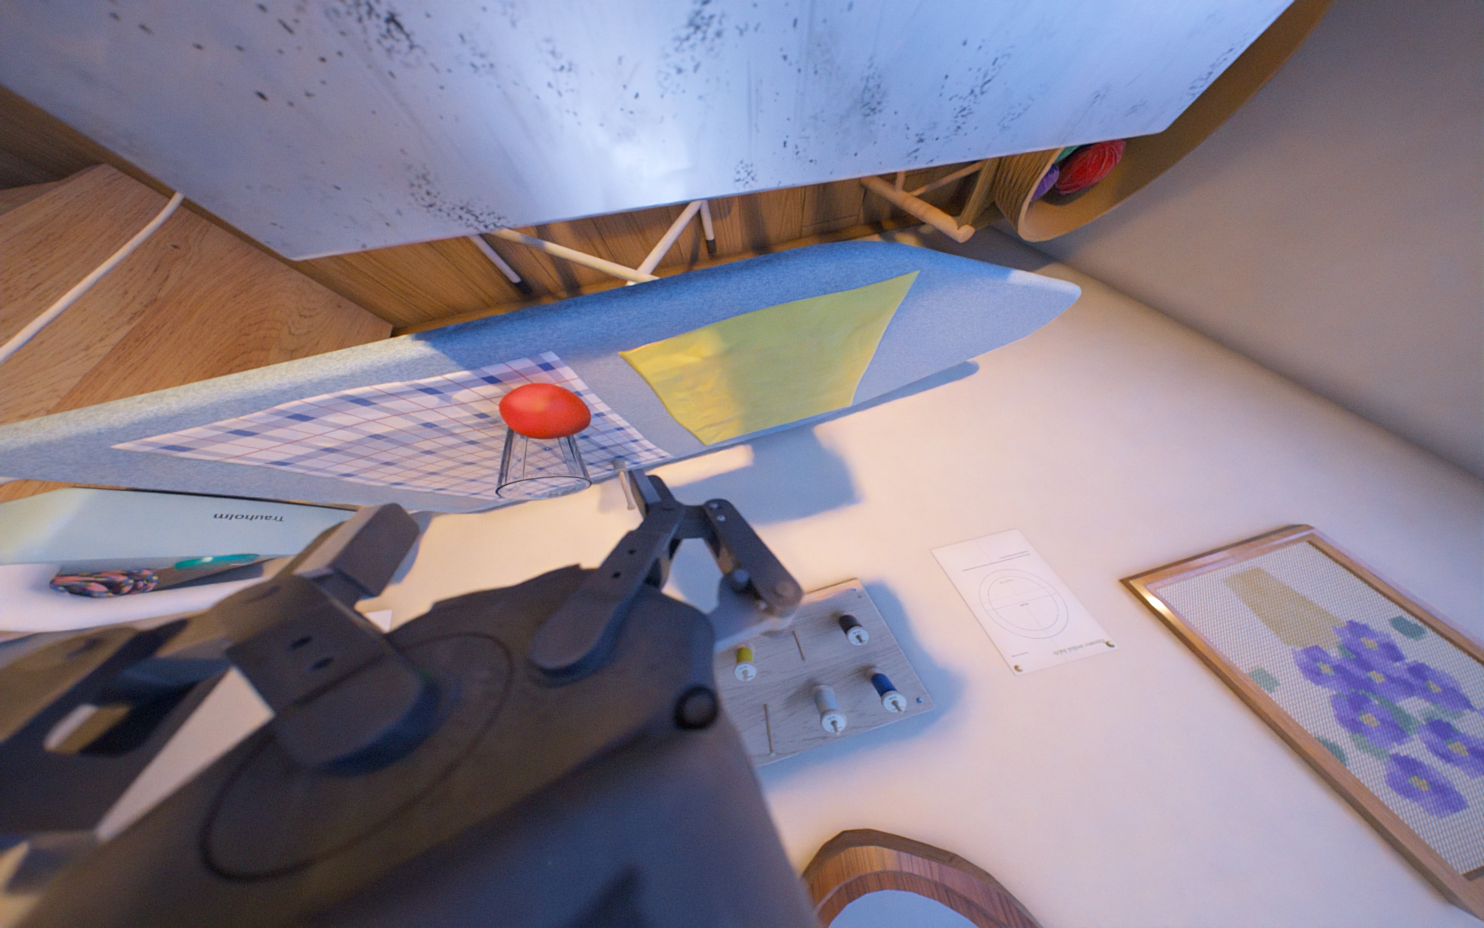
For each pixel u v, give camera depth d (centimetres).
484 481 38.5
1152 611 38.1
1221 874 28.0
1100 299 67.1
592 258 47.0
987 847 29.8
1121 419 52.0
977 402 56.0
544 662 5.0
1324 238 45.5
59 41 6.7
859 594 40.6
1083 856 29.1
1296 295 49.5
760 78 10.2
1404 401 45.5
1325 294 47.3
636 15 8.4
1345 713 32.1
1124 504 45.0
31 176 44.9
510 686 5.2
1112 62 12.5
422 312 79.2
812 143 12.3
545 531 50.0
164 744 5.4
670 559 10.4
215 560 27.8
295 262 62.6
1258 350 55.0
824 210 82.4
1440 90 35.9
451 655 5.6
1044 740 33.3
